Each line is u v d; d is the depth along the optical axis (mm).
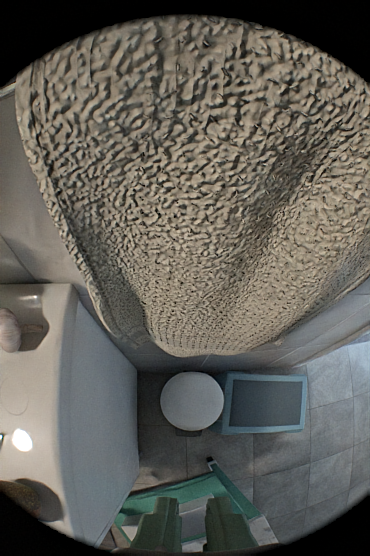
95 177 70
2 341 226
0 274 285
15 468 187
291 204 92
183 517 538
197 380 796
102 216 89
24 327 262
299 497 786
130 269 128
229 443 942
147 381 1054
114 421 509
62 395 254
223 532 56
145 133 58
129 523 518
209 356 764
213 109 52
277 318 161
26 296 295
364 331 603
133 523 516
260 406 835
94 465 321
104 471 364
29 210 190
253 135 58
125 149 62
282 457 904
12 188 161
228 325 198
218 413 760
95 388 401
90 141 56
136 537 50
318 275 114
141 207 88
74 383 307
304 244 104
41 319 283
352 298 399
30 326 264
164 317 187
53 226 215
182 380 795
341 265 104
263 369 1102
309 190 83
